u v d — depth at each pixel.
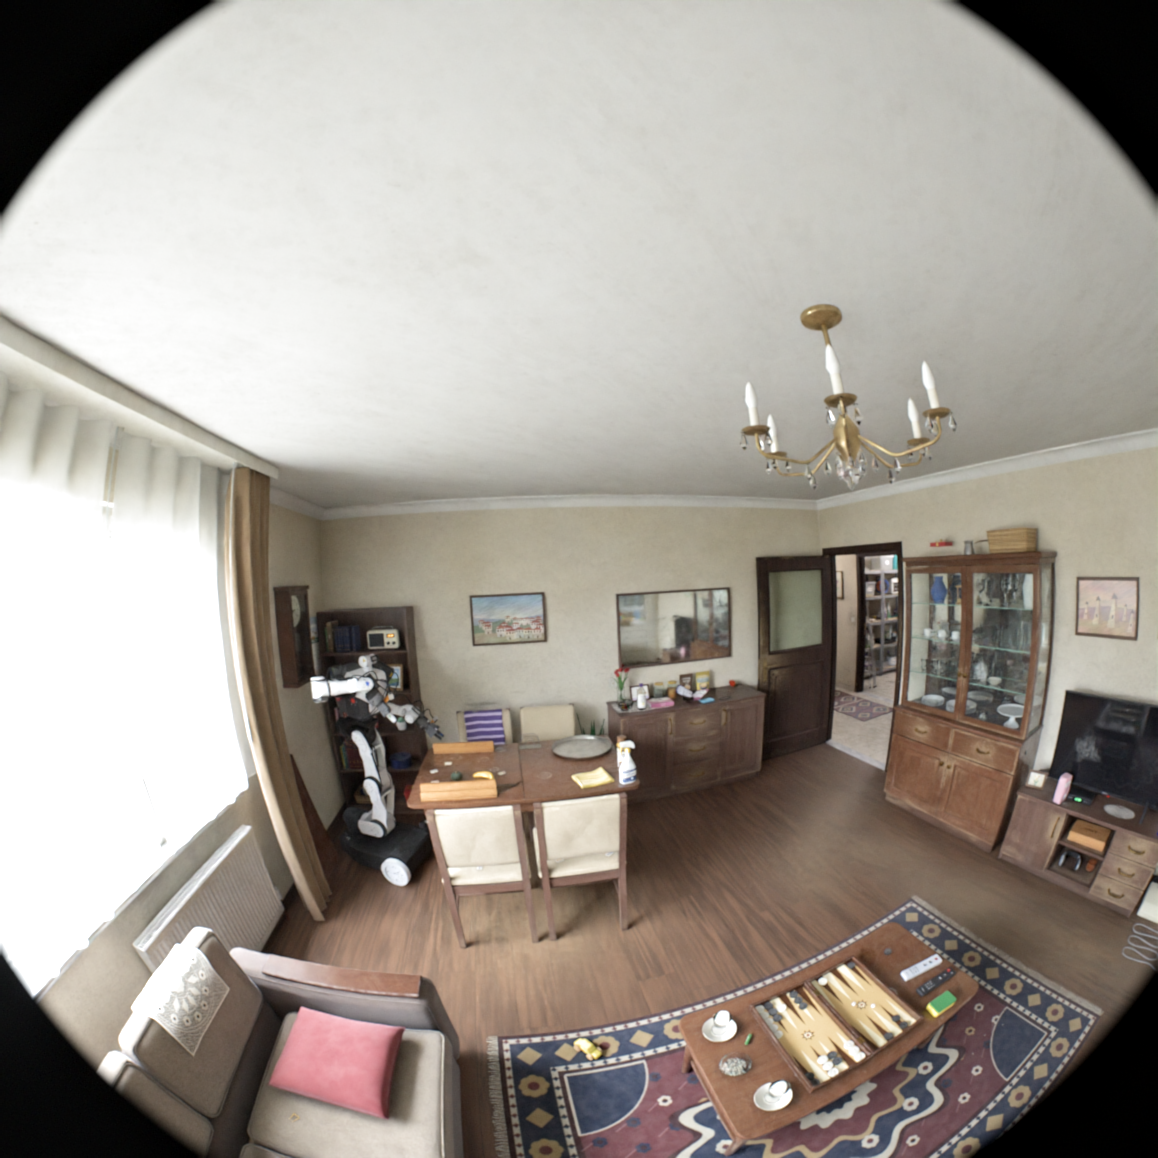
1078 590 1.397
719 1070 0.647
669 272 0.790
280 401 1.183
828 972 0.938
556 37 0.216
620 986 1.424
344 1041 0.625
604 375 1.346
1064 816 1.071
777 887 2.005
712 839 2.656
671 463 2.585
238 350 0.808
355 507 3.203
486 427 1.786
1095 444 1.136
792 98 0.280
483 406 1.547
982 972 0.766
